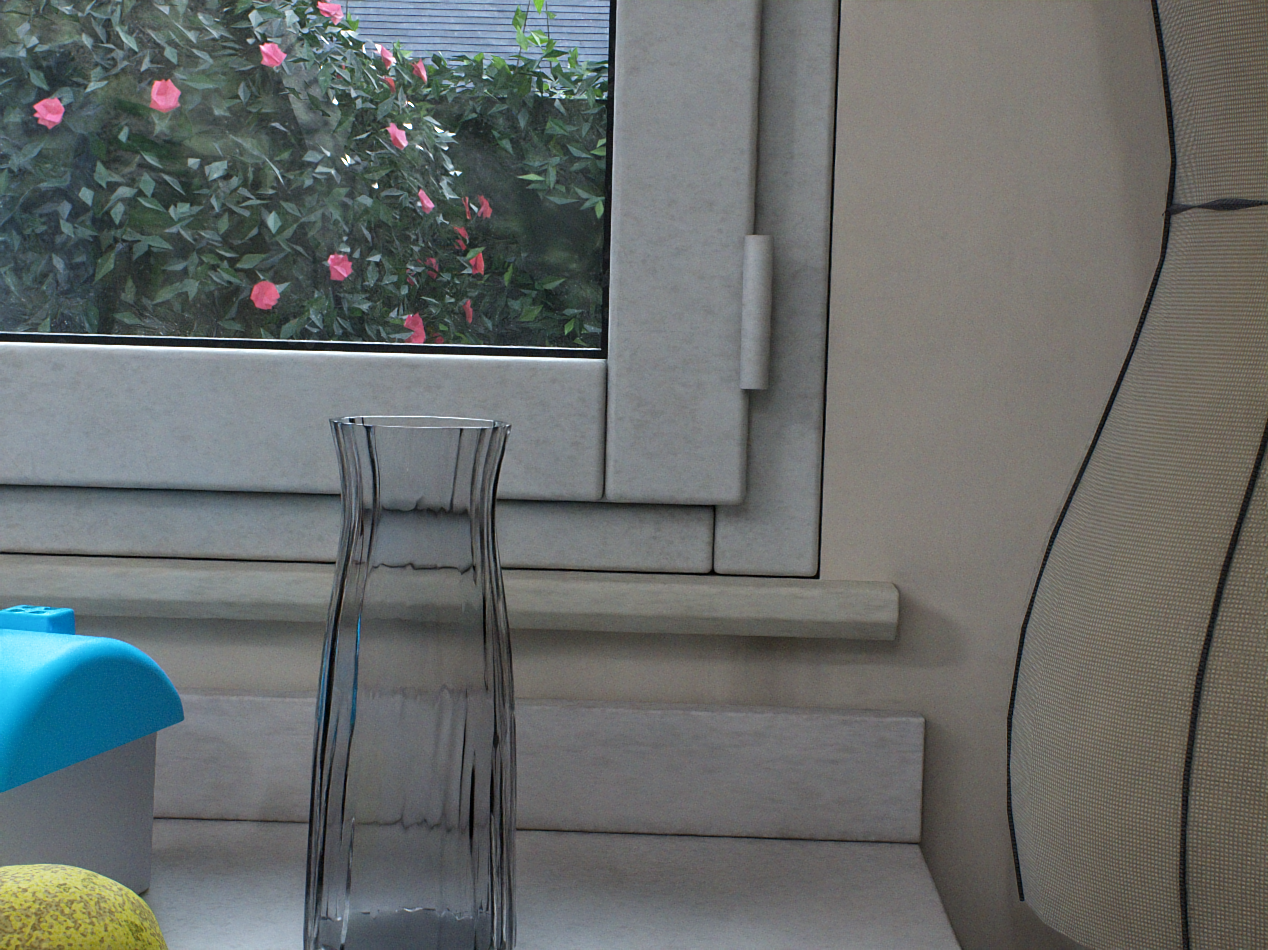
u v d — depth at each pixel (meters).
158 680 0.768
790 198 0.884
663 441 0.879
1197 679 0.648
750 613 0.873
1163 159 0.878
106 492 0.907
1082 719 0.683
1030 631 0.729
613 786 0.890
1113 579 0.678
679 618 0.875
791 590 0.873
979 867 0.912
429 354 0.896
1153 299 0.713
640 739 0.888
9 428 0.887
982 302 0.886
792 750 0.886
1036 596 0.731
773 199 0.885
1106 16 0.873
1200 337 0.672
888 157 0.881
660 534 0.901
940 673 0.903
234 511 0.906
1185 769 0.651
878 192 0.883
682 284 0.872
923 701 0.905
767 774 0.888
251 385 0.882
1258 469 0.645
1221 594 0.646
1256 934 0.649
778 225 0.886
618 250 0.871
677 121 0.865
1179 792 0.654
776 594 0.872
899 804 0.887
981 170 0.881
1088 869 0.686
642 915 0.776
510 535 0.903
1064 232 0.882
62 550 0.910
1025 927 0.914
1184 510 0.660
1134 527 0.675
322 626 0.910
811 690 0.906
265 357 0.881
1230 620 0.644
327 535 0.905
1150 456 0.678
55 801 0.718
